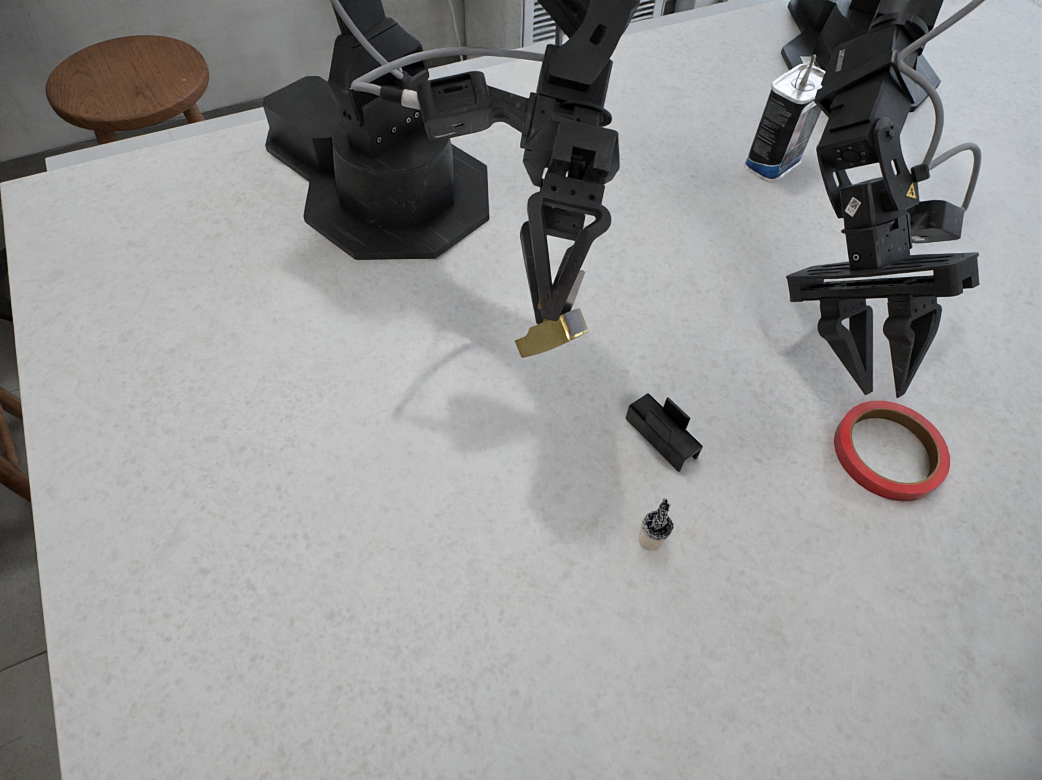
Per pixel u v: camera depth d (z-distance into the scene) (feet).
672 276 2.441
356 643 1.702
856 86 1.827
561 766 1.566
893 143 1.771
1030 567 1.874
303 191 2.625
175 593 1.755
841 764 1.588
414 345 2.229
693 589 1.809
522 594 1.786
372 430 2.045
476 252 2.474
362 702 1.627
